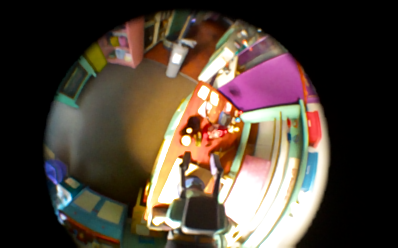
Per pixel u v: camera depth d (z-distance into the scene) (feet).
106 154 3.179
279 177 1.067
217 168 0.383
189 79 4.111
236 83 1.282
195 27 2.947
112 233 1.584
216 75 2.168
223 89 1.649
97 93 2.358
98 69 1.755
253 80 0.970
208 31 3.490
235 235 1.286
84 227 0.893
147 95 3.517
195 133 1.548
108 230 1.582
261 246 0.432
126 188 3.760
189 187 1.356
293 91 0.504
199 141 1.540
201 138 1.607
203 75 3.558
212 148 1.732
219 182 0.321
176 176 1.466
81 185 2.349
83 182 2.594
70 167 2.095
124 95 3.065
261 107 1.472
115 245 1.303
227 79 1.425
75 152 2.263
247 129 1.914
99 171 3.072
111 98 2.811
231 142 1.924
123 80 2.820
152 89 3.538
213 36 3.849
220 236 0.547
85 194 2.133
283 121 1.165
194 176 1.510
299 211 0.407
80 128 2.276
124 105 3.184
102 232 1.322
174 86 3.906
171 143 1.423
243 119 1.967
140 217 2.567
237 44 1.580
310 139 0.384
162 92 3.755
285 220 0.388
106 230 1.520
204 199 0.172
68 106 1.479
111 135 3.177
